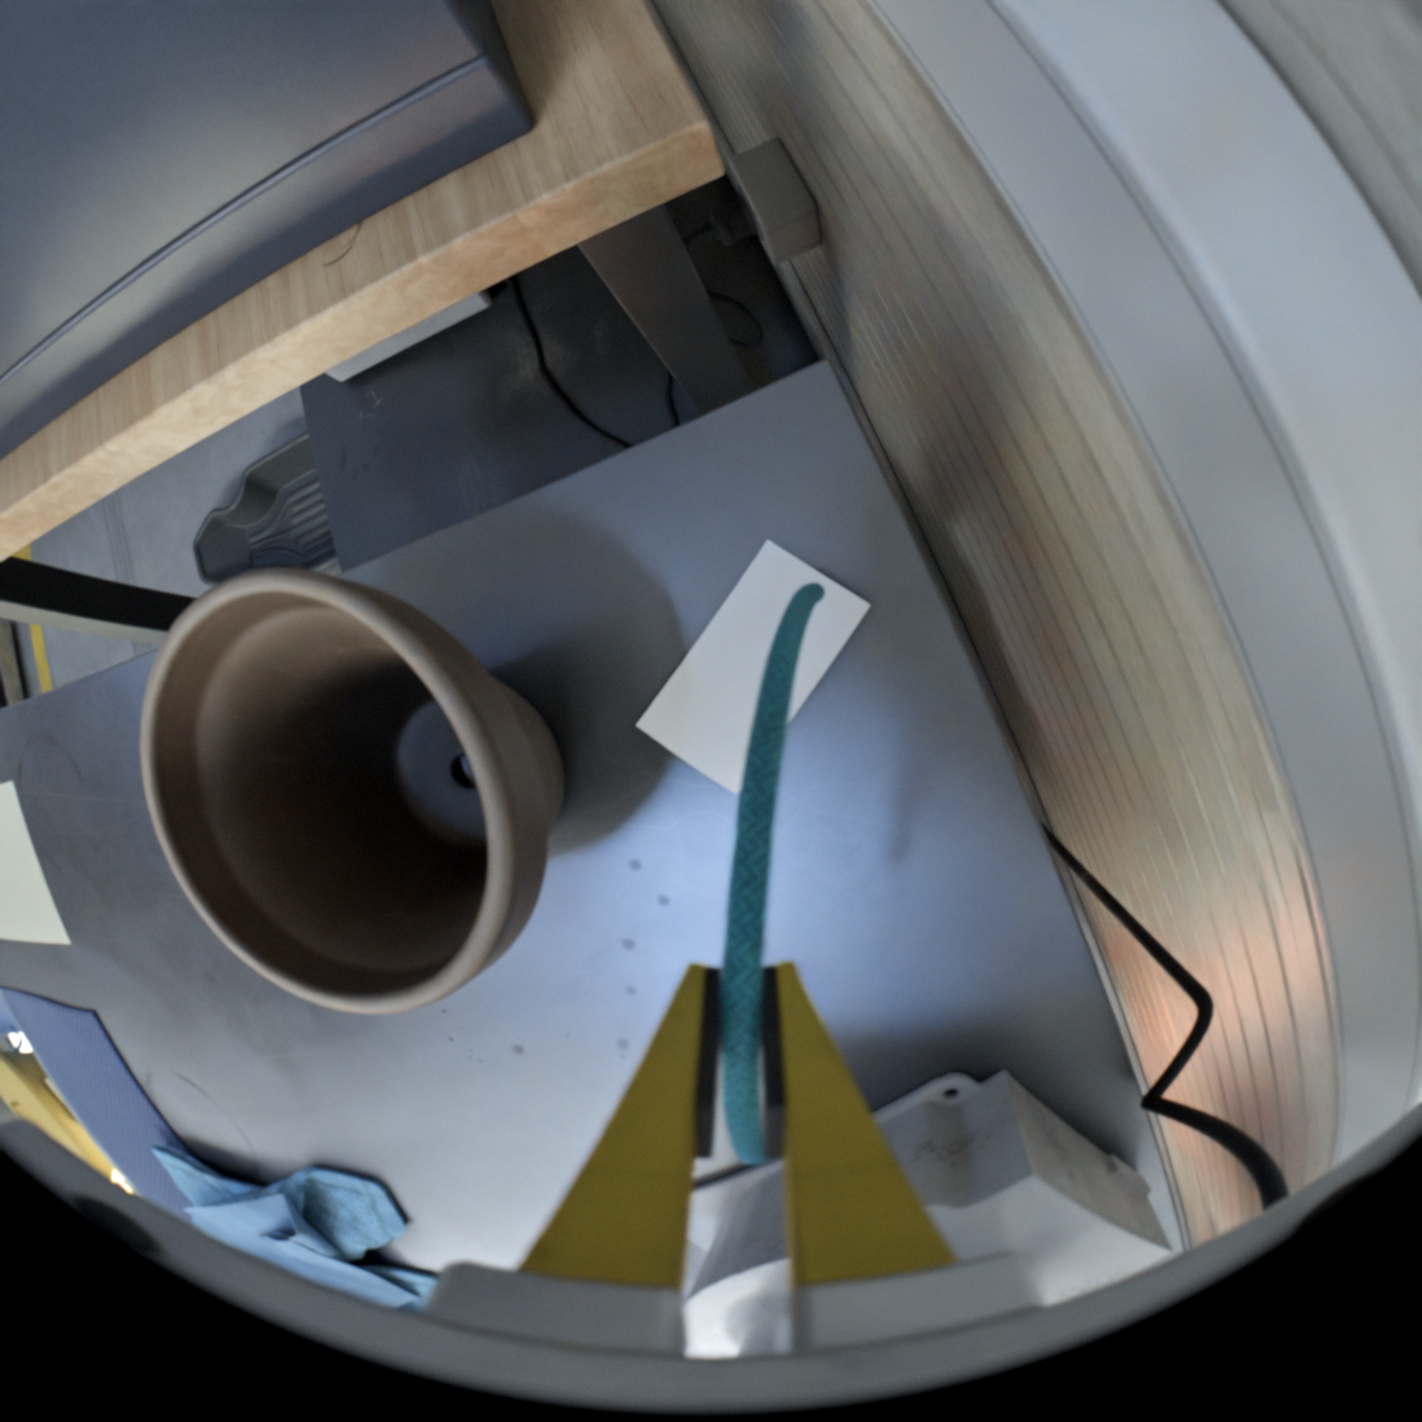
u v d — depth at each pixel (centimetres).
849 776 22.8
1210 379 11.6
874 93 38.1
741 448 26.9
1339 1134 6.5
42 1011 22.1
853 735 23.2
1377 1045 6.7
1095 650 39.7
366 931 17.2
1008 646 67.9
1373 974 7.8
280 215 30.1
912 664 23.6
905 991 19.9
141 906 24.5
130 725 27.5
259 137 26.2
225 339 32.6
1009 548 52.5
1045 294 28.5
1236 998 26.9
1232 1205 23.1
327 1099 20.4
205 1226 13.3
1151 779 35.8
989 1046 18.4
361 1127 19.7
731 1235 13.7
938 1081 17.9
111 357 32.0
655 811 23.5
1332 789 10.0
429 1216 17.4
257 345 32.1
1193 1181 40.0
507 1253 16.3
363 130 28.4
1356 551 8.8
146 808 26.1
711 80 104.5
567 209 32.6
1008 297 33.0
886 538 25.1
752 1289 10.3
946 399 53.2
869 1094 18.5
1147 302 12.8
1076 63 12.1
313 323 32.1
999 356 37.6
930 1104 17.2
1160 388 13.6
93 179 23.6
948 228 36.8
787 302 125.5
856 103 42.5
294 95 25.4
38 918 24.5
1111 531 30.9
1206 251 10.7
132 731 27.4
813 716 23.7
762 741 10.5
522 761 16.6
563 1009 21.3
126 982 23.0
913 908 20.9
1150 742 34.3
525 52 34.2
